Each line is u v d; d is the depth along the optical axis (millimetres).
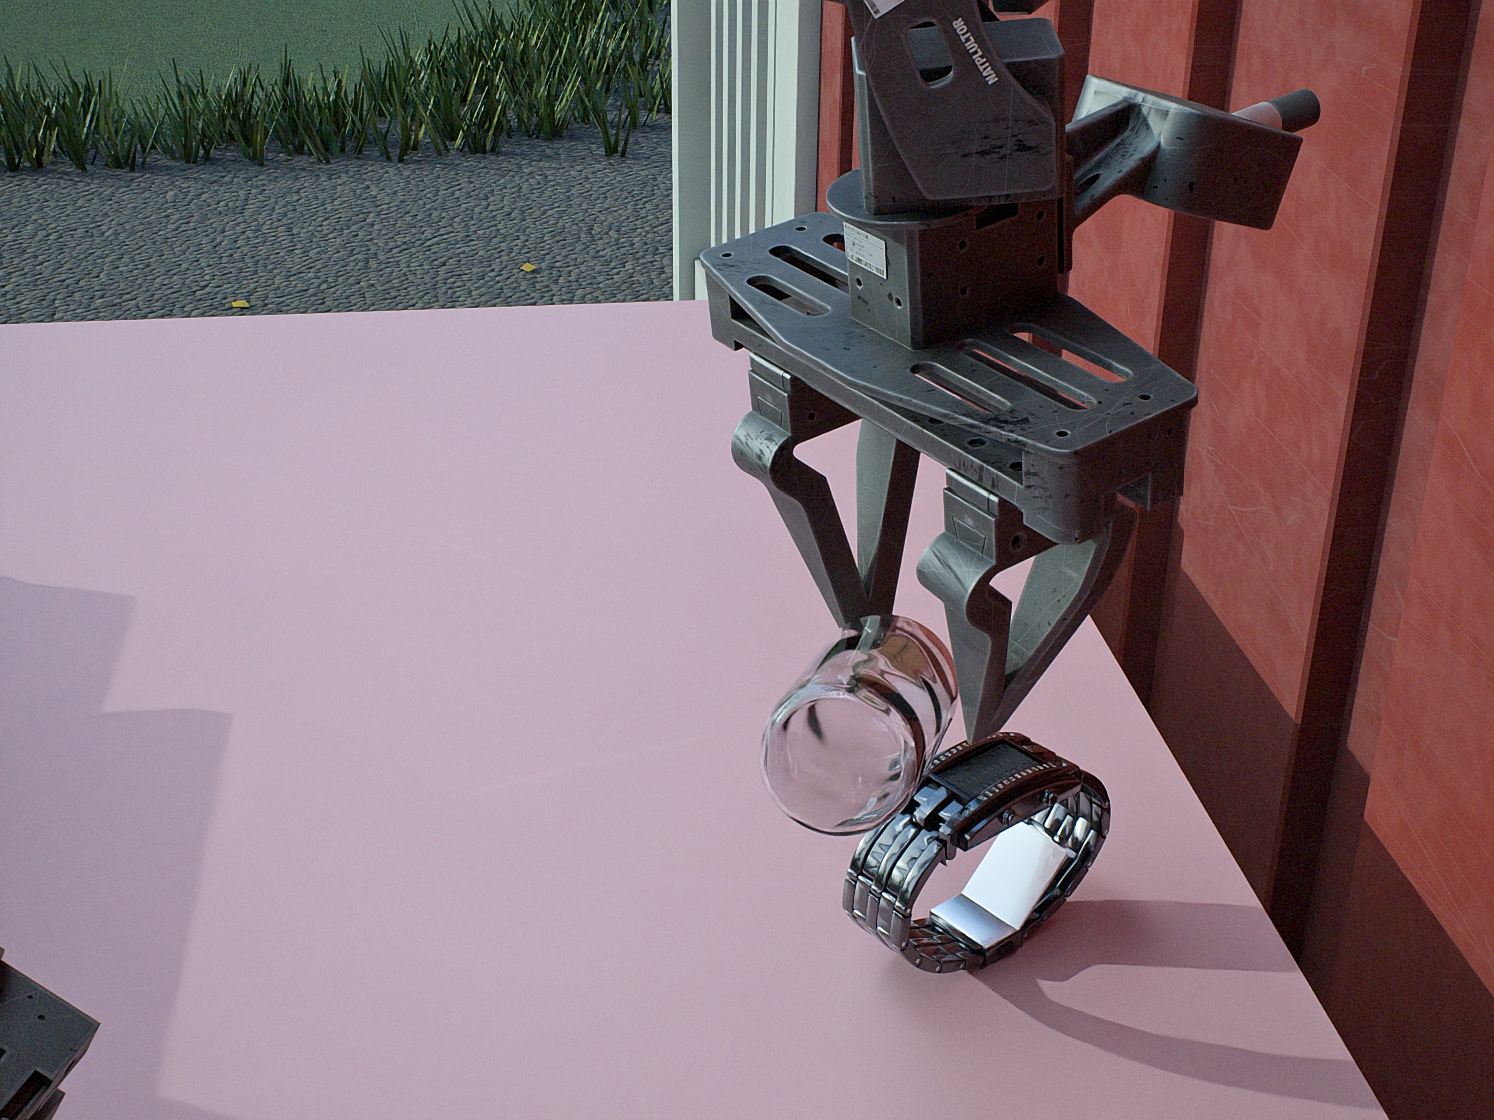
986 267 463
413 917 611
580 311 1104
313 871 632
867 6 408
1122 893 627
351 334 1067
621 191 4033
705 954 597
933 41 443
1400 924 684
